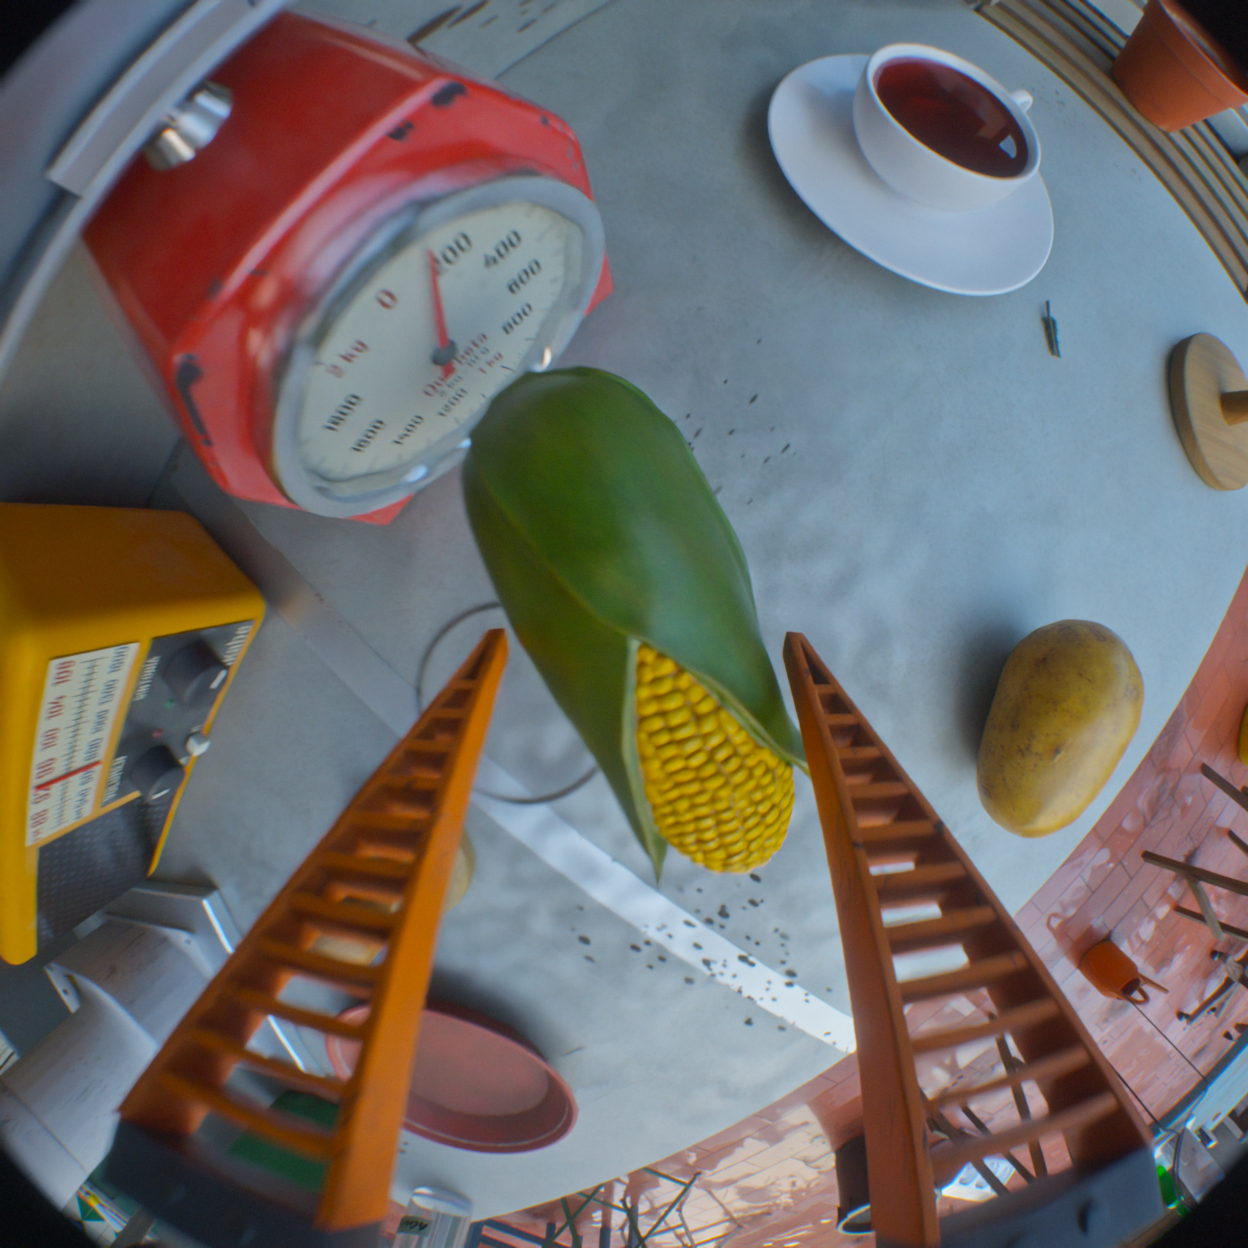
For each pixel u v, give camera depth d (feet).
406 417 0.531
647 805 0.390
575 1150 0.899
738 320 0.699
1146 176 0.589
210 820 0.833
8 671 0.311
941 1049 0.165
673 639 0.343
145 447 0.681
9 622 0.310
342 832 0.265
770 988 0.812
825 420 0.710
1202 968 3.854
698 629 0.351
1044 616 0.722
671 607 0.344
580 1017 0.837
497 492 0.354
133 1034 0.582
